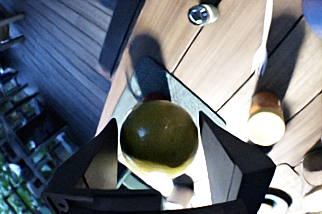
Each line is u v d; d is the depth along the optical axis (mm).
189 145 130
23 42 2126
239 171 76
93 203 66
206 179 539
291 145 338
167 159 125
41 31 1757
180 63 381
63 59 1796
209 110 402
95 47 1477
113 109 573
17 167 1893
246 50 298
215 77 359
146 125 128
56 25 1575
